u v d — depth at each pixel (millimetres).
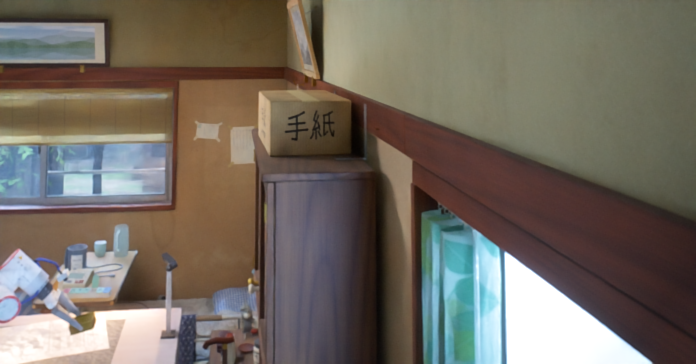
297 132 1686
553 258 713
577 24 684
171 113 4234
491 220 884
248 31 4317
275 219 1466
